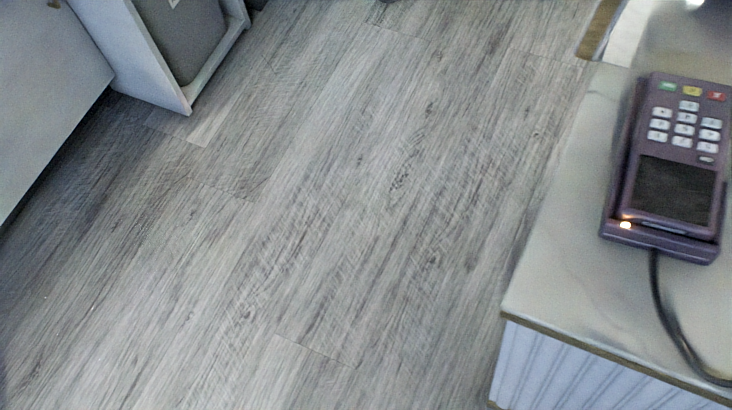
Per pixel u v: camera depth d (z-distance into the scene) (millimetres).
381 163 1569
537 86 1624
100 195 1612
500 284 1400
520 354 864
